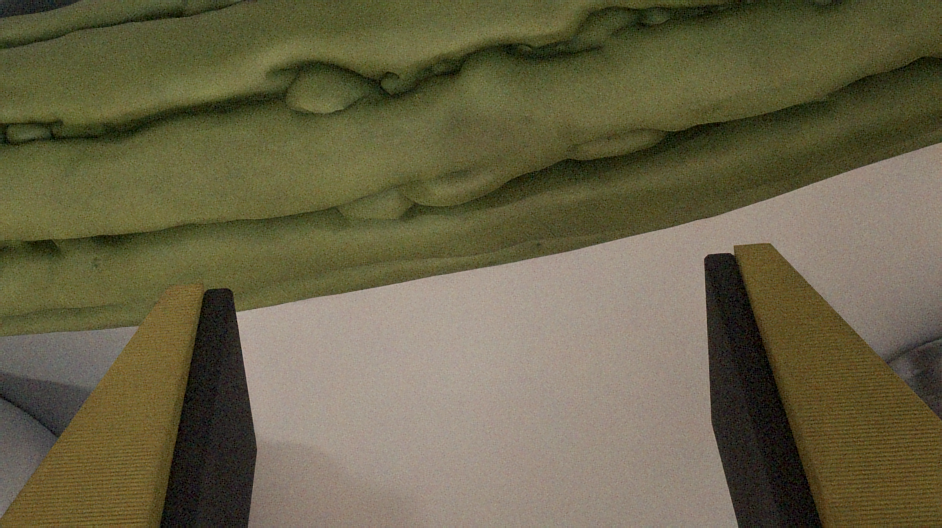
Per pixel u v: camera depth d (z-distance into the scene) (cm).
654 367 23.9
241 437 12.5
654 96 14.9
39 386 25.7
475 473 26.1
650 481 25.8
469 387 24.6
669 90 14.8
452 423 25.3
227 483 11.7
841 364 10.7
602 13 15.2
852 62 14.5
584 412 24.8
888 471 9.6
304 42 16.1
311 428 25.7
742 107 14.8
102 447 10.8
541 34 15.3
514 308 23.3
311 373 24.8
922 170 20.7
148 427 11.0
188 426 11.2
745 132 15.1
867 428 10.0
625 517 26.6
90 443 10.9
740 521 11.6
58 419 26.2
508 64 15.3
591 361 23.9
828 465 9.7
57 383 25.6
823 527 9.6
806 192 21.1
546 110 15.2
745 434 10.9
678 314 23.0
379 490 26.7
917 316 22.6
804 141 15.0
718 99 14.8
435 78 15.7
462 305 23.3
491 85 15.3
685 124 15.0
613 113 15.1
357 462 26.2
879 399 10.3
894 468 9.6
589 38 15.2
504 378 24.4
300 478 26.7
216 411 11.5
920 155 20.5
